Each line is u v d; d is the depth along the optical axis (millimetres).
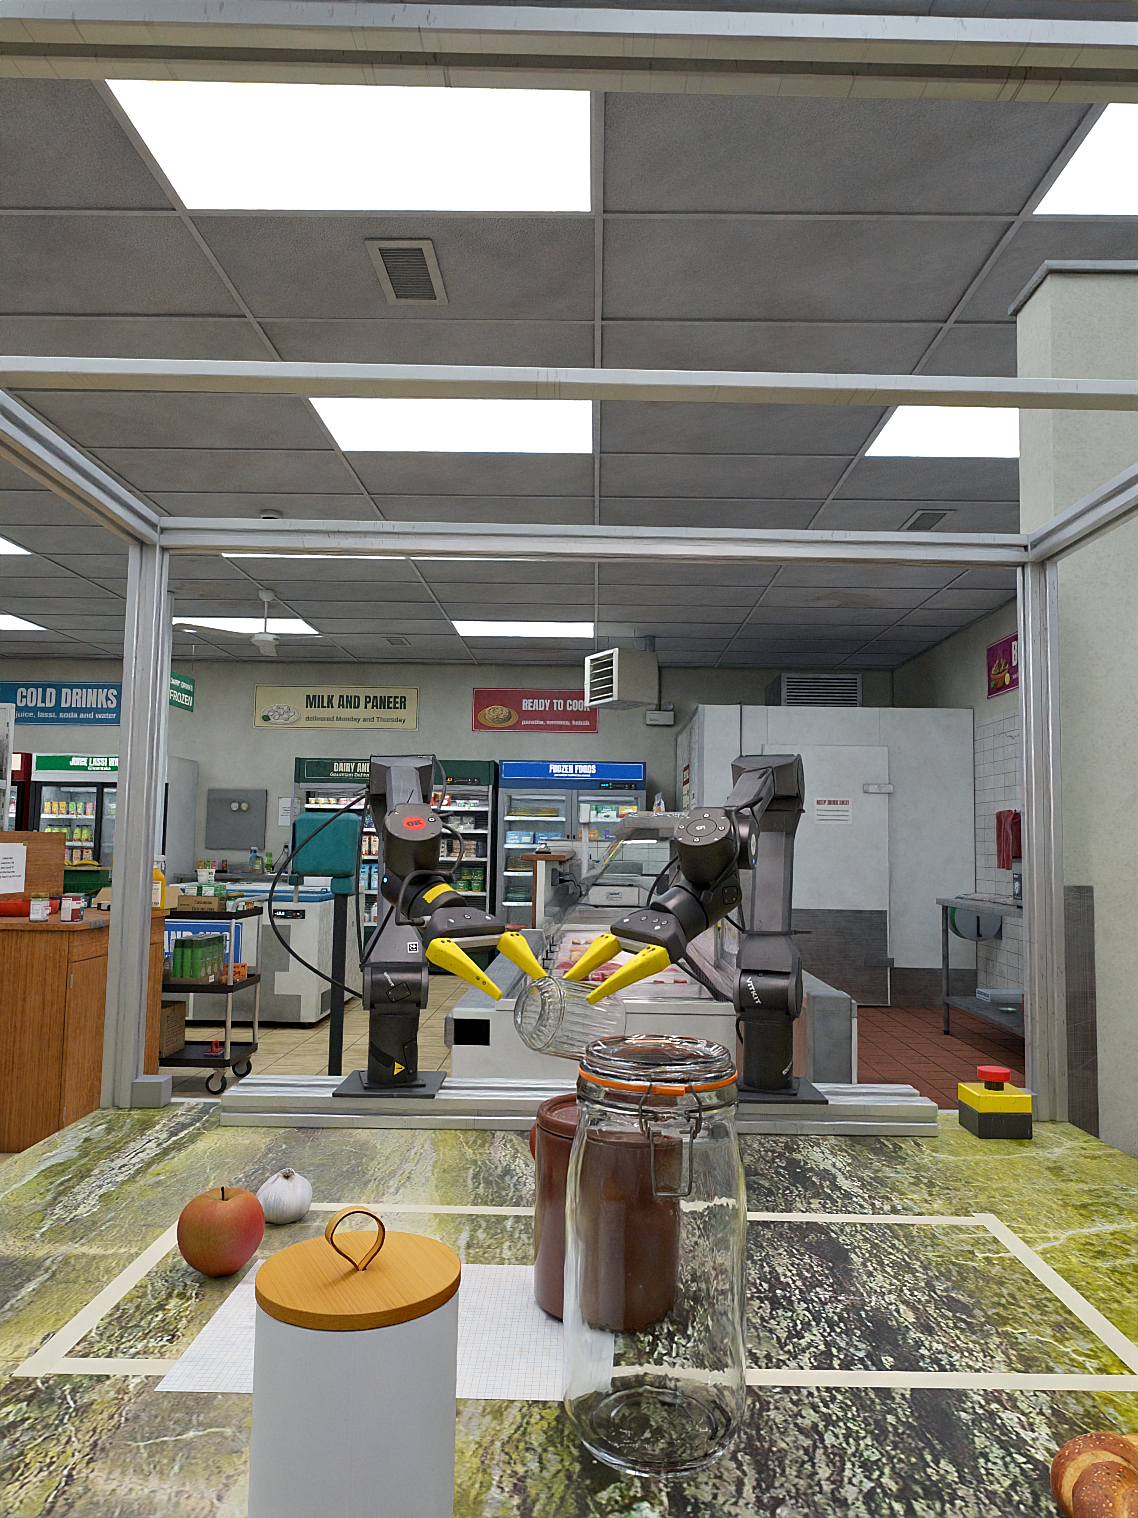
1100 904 1470
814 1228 967
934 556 1420
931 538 1422
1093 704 1493
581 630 8763
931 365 3883
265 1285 496
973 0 514
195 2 507
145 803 1383
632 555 1422
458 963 975
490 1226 958
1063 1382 694
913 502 5389
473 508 5620
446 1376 498
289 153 2727
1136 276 1542
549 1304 771
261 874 9825
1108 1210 1030
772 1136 1272
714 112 2557
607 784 9545
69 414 4463
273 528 1413
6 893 4411
